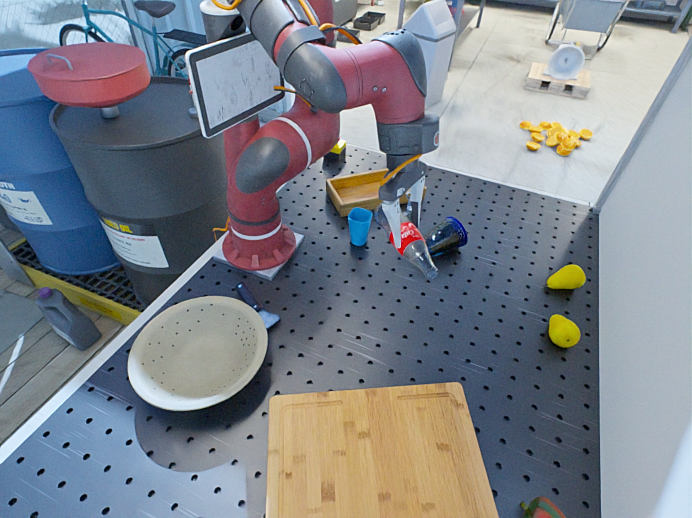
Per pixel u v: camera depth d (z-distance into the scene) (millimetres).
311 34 589
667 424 642
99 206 1526
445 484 750
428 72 3720
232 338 951
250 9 630
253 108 911
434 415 827
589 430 859
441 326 1034
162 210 1508
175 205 1515
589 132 3634
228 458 790
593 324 1060
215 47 765
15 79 1663
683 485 565
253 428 832
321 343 984
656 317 783
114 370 913
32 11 5614
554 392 918
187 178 1478
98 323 2049
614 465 758
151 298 1856
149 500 736
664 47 5614
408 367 947
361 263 1184
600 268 1196
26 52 1866
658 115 1155
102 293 2010
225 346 946
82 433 814
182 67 3387
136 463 778
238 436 820
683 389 631
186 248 1658
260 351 870
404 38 616
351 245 1238
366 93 610
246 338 931
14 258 2024
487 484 754
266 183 932
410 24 3598
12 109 1517
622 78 4749
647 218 982
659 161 1031
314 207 1366
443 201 1419
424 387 862
